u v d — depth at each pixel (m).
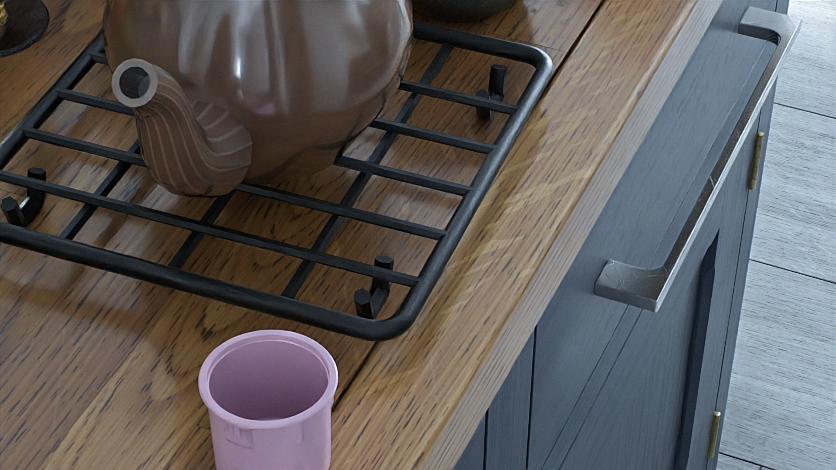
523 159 0.854
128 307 0.778
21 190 0.835
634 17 0.940
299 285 0.769
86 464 0.712
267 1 0.738
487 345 0.764
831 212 2.254
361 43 0.759
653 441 1.404
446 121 0.875
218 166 0.739
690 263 1.292
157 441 0.721
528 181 0.842
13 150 0.829
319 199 0.800
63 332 0.766
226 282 0.761
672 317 1.283
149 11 0.753
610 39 0.926
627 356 1.172
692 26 0.962
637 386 1.231
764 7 1.293
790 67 2.479
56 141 0.832
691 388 1.475
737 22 1.214
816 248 2.204
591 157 0.855
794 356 2.068
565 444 1.072
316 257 0.773
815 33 2.538
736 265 1.489
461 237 0.788
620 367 1.161
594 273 1.022
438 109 0.882
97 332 0.766
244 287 0.759
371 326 0.742
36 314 0.774
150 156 0.716
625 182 1.032
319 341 0.763
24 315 0.774
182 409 0.734
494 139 0.865
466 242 0.810
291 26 0.743
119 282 0.789
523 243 0.810
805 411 2.004
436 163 0.851
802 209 2.258
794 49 2.510
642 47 0.921
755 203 1.494
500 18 0.939
